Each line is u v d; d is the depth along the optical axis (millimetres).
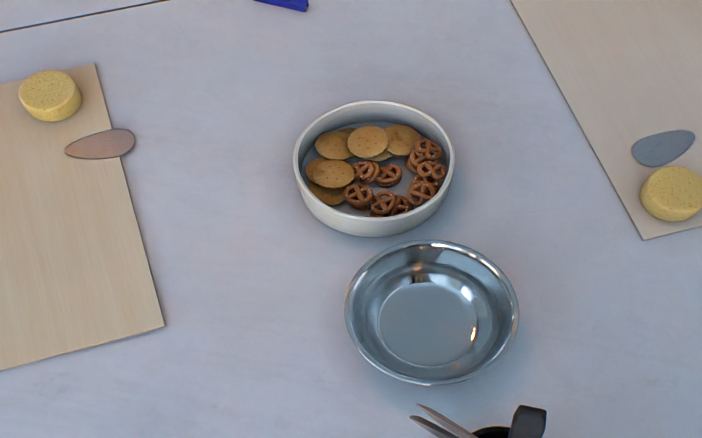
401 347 878
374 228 907
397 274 900
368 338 869
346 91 1029
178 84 1037
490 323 876
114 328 886
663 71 1032
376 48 1058
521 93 1024
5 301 904
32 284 912
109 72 1046
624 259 922
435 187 943
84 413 851
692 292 903
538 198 958
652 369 865
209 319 896
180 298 907
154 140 1000
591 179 968
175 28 1077
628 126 996
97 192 963
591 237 934
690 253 924
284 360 874
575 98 1015
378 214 928
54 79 1001
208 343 884
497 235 937
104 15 1088
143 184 972
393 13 1084
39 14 1090
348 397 855
